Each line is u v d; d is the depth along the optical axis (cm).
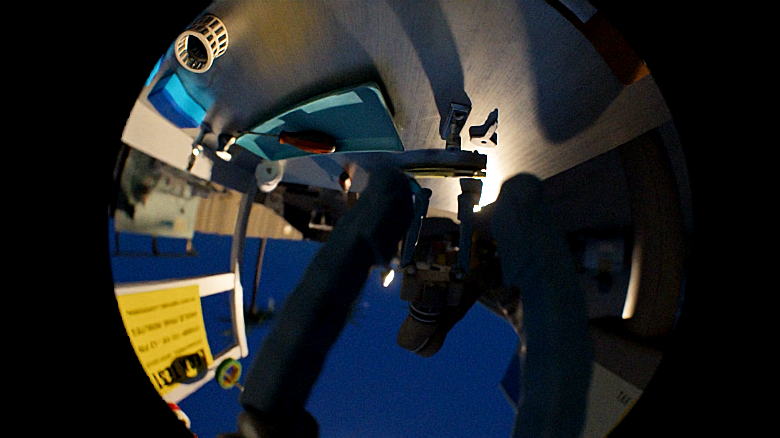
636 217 10.7
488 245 758.4
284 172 35.2
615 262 156.0
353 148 18.8
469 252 23.7
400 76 9.5
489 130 12.8
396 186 7.0
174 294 11.8
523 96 8.1
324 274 5.0
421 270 27.1
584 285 276.8
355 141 18.5
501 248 6.4
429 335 24.4
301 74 8.9
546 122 9.3
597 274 241.8
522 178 5.2
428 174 24.1
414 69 8.7
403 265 24.9
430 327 24.3
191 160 11.7
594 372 8.9
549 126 9.5
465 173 21.6
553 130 9.7
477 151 17.2
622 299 138.5
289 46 5.8
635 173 9.7
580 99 5.3
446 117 13.0
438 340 24.6
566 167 13.3
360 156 24.0
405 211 8.2
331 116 14.5
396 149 17.4
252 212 480.3
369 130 16.5
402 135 17.4
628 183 12.7
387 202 6.6
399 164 24.9
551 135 10.3
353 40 6.3
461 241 23.8
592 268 217.3
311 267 5.3
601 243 202.9
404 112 13.6
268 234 600.1
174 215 147.6
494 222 7.4
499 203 6.6
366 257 6.5
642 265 7.9
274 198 367.3
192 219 208.2
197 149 12.2
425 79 9.4
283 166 31.2
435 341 24.4
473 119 12.5
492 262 45.5
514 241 5.2
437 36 5.7
